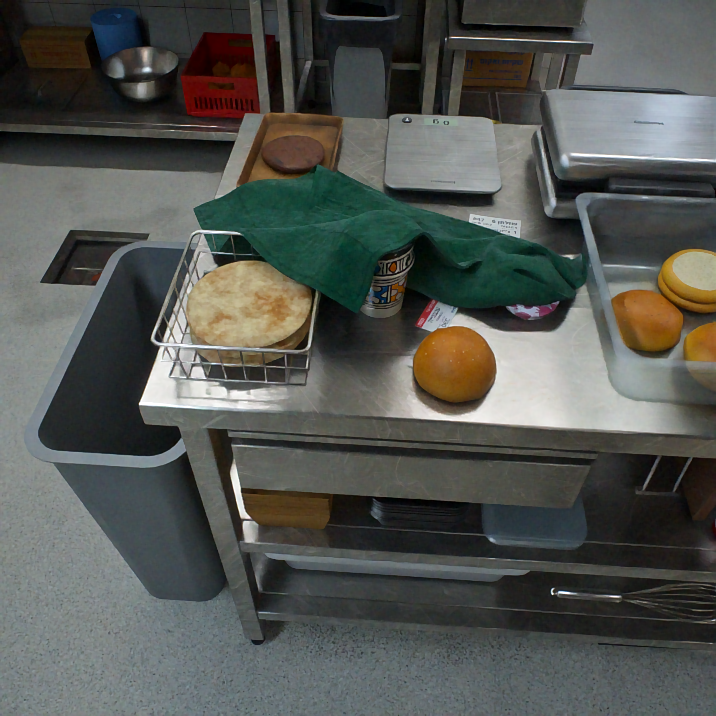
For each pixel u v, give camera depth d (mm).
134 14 2842
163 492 1151
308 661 1473
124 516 1232
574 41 2225
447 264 921
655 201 967
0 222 2519
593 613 1348
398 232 833
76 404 1225
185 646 1491
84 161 2805
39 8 2938
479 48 2258
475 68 2846
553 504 910
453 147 1162
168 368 845
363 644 1498
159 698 1419
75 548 1645
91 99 2751
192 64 2639
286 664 1468
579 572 1119
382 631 1518
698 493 1124
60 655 1476
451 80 2376
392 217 851
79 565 1616
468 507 1070
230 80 2533
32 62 2921
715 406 813
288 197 1068
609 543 1127
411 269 902
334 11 2531
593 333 894
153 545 1324
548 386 831
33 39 2852
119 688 1432
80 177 2725
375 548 1115
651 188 957
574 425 791
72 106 2711
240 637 1506
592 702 1422
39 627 1516
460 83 2381
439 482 888
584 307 927
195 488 1211
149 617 1534
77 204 2603
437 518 1073
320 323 901
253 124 1251
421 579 1392
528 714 1405
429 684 1443
